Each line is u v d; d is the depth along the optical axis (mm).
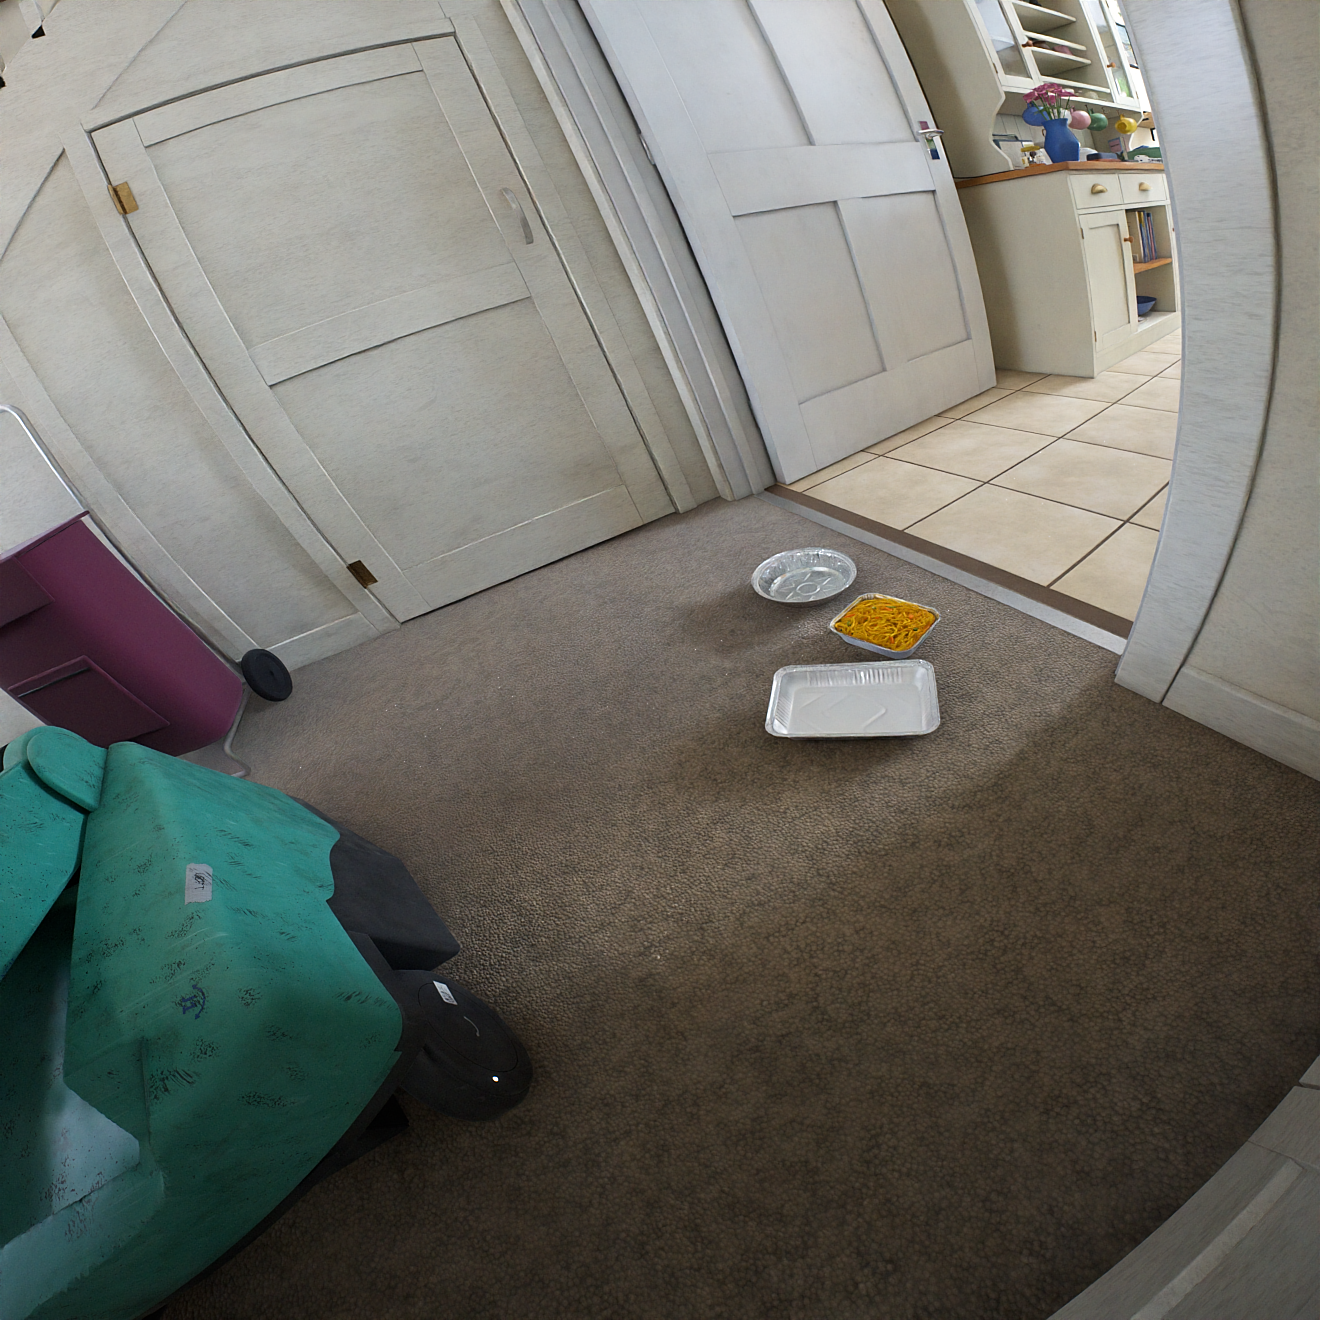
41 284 677
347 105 790
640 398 1262
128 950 188
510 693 906
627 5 797
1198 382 332
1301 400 270
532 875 536
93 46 516
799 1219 128
